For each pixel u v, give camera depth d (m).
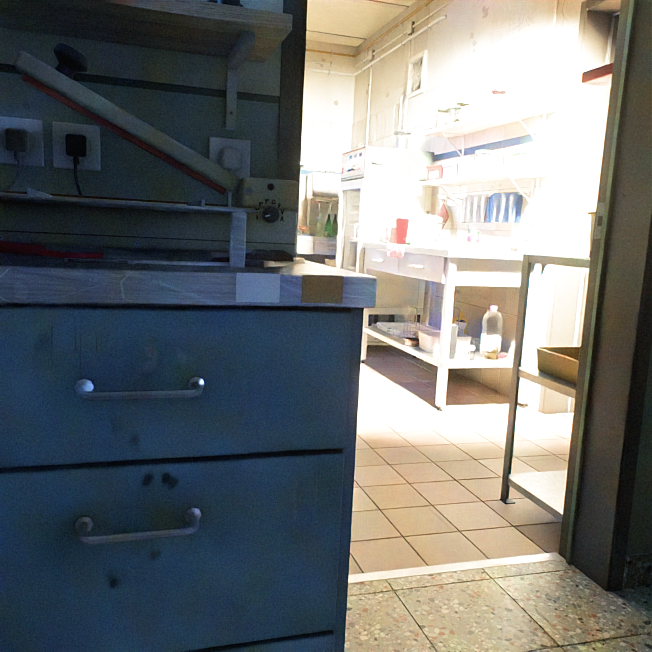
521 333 2.246
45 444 0.645
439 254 3.456
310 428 0.724
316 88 6.518
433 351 3.741
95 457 0.661
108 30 1.146
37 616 0.669
